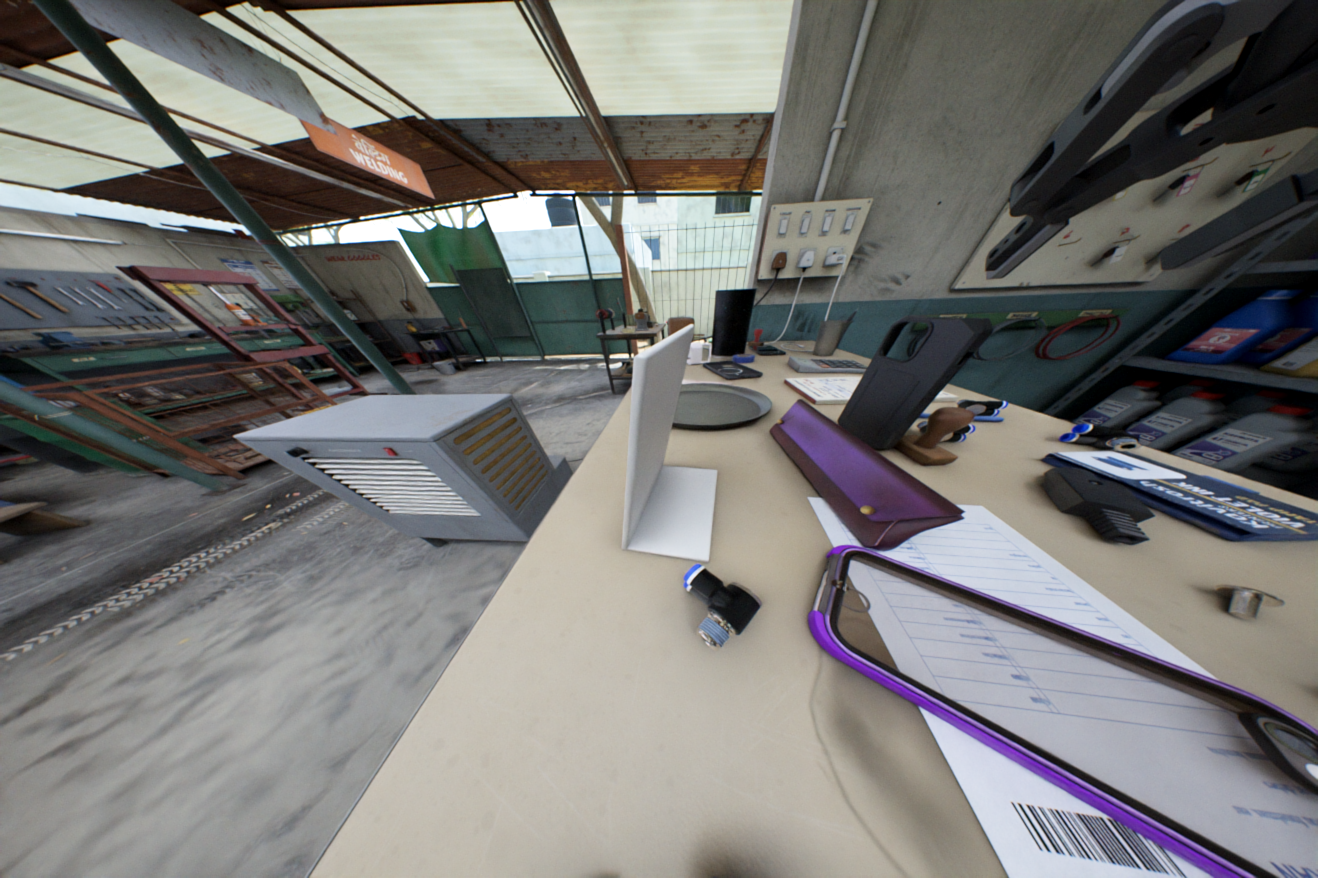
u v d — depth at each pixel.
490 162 2.526
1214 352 0.778
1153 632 0.119
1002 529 0.173
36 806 0.538
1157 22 0.084
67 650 0.794
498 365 4.550
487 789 0.087
